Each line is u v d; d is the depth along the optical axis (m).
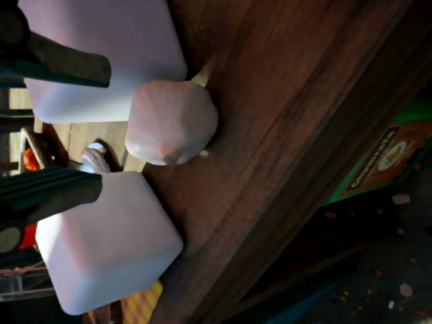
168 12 0.240
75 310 0.277
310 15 0.168
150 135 0.204
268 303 0.817
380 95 0.209
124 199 0.282
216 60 0.225
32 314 0.635
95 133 0.402
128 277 0.265
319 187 0.273
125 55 0.208
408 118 0.626
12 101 4.285
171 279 0.317
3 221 0.096
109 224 0.259
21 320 0.621
